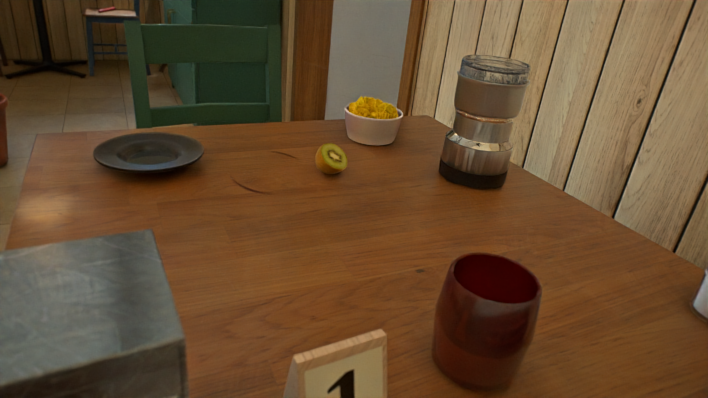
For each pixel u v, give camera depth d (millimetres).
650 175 858
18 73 3569
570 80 988
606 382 384
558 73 1012
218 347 380
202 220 550
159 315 204
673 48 801
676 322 462
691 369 406
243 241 519
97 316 200
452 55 1320
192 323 401
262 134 819
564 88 1003
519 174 763
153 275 228
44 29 3670
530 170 1110
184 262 475
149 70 3956
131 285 220
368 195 646
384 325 420
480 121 665
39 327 192
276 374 361
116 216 541
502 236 580
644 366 404
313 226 560
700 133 777
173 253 487
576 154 994
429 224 590
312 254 508
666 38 809
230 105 1206
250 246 511
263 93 2676
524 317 332
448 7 1315
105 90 3491
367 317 428
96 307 205
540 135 1073
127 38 1049
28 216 524
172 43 1104
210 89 2549
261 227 548
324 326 412
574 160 1000
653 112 844
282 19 2563
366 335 299
